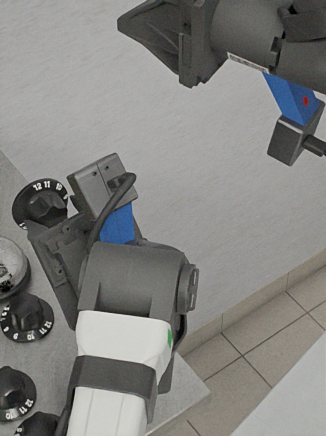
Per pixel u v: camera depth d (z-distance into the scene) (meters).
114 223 0.709
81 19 1.154
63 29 1.146
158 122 1.392
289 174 1.758
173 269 0.617
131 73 1.281
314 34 0.566
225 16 0.615
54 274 0.783
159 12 0.670
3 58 1.115
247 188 1.691
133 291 0.612
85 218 0.785
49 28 1.130
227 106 1.480
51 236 0.779
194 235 1.681
